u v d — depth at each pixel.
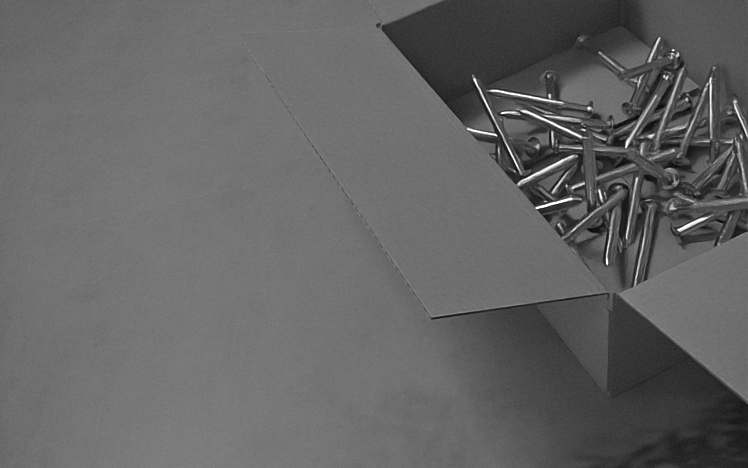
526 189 0.711
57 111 0.887
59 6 1.015
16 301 0.730
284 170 0.777
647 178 0.697
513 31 0.773
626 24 0.814
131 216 0.772
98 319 0.703
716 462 0.544
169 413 0.635
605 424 0.573
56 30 0.983
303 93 0.611
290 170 0.776
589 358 0.583
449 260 0.502
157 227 0.758
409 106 0.626
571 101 0.761
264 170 0.781
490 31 0.762
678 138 0.704
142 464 0.612
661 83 0.738
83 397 0.657
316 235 0.721
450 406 0.601
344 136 0.579
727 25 0.685
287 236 0.726
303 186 0.760
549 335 0.624
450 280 0.488
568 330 0.597
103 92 0.895
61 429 0.642
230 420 0.623
